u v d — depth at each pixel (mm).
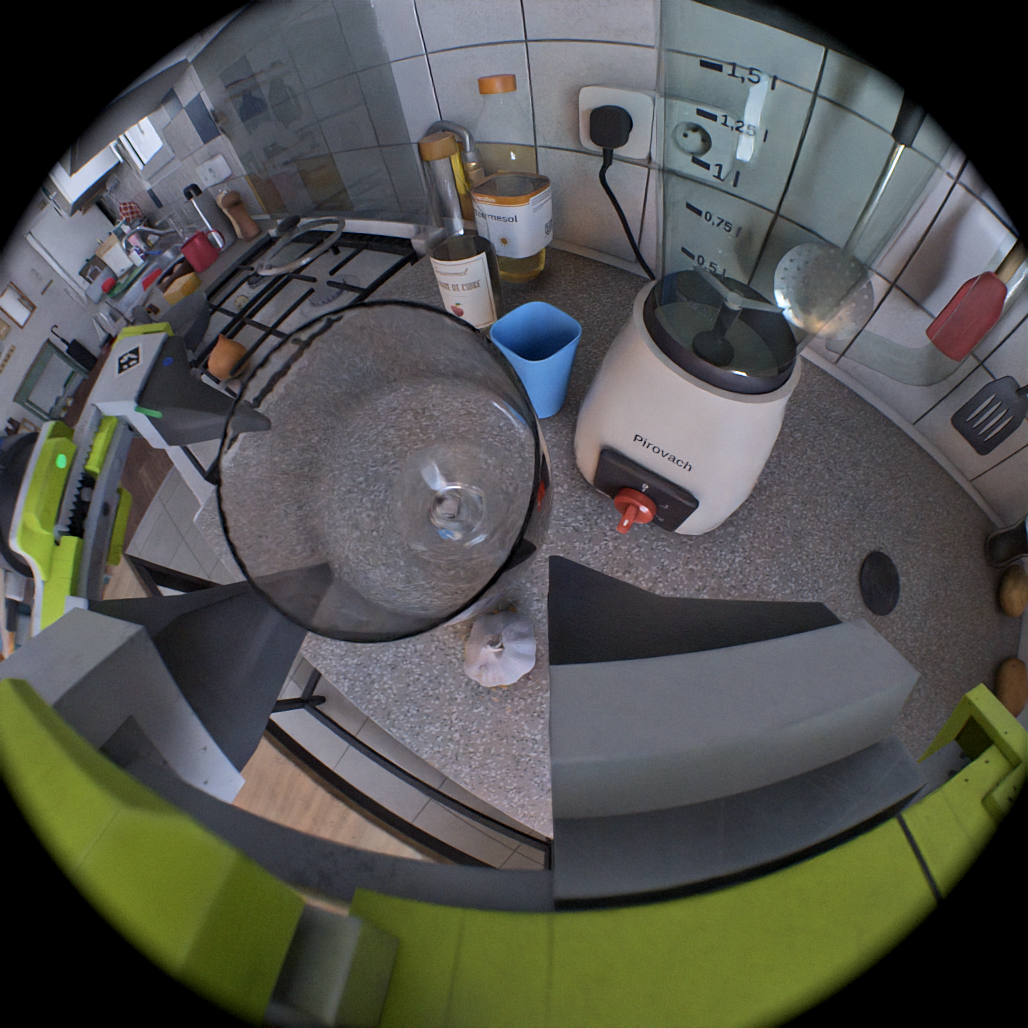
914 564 273
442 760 274
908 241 163
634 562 315
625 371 230
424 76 261
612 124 224
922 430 304
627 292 426
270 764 274
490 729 280
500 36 186
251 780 267
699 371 194
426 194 480
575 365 390
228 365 463
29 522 57
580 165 330
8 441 56
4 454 52
